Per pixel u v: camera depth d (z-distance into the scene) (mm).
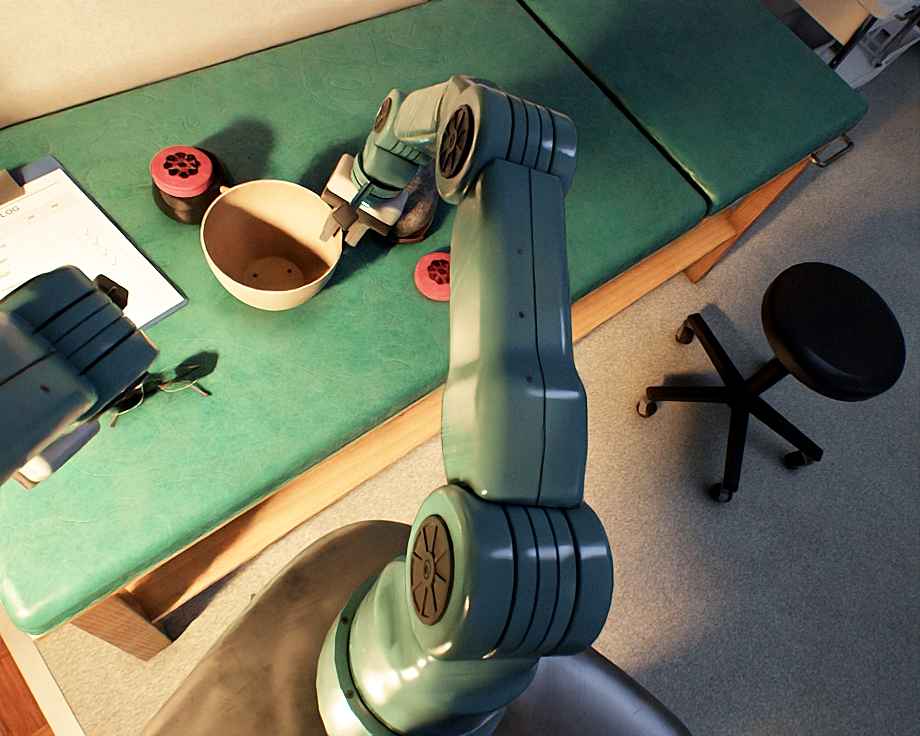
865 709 1731
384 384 1007
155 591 1222
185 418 912
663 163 1371
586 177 1297
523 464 445
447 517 441
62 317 350
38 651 1354
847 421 2130
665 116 1435
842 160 2709
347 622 550
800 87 1599
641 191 1318
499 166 517
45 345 324
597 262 1213
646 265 1857
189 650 1421
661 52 1526
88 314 359
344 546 620
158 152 1084
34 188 999
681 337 2065
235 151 1121
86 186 1027
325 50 1274
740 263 2318
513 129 524
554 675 610
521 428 448
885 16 1696
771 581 1824
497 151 519
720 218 2010
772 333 1556
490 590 408
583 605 436
